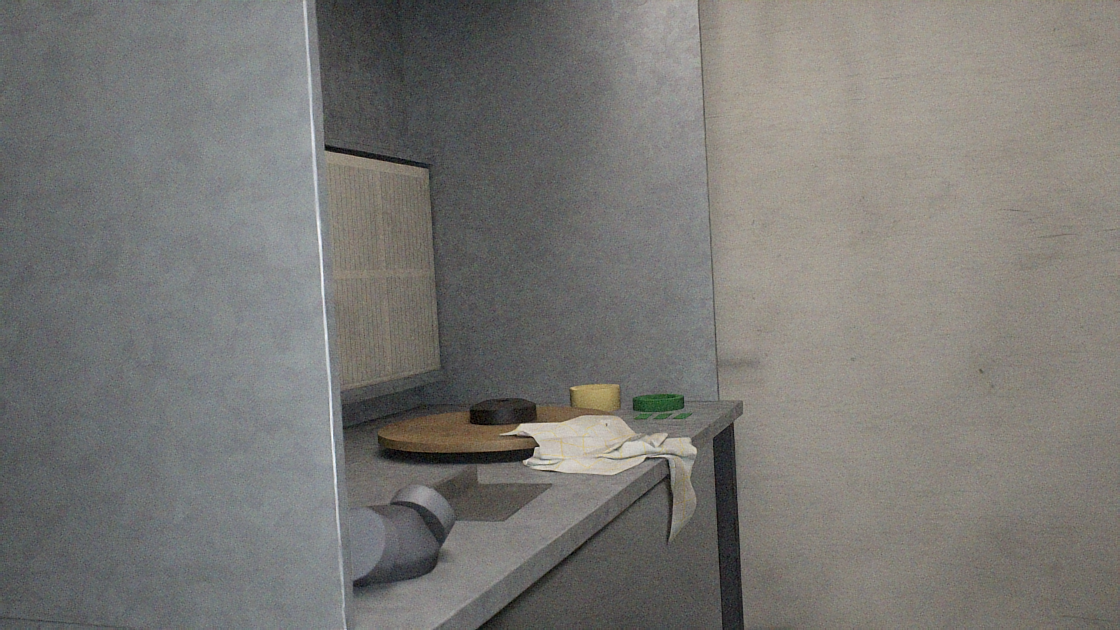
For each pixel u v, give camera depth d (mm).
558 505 1274
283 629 831
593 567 2404
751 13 2210
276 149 809
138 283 864
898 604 2169
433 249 2411
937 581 2139
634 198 2243
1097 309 2009
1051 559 2062
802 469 2224
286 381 817
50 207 893
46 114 889
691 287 2210
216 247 834
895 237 2132
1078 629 2051
